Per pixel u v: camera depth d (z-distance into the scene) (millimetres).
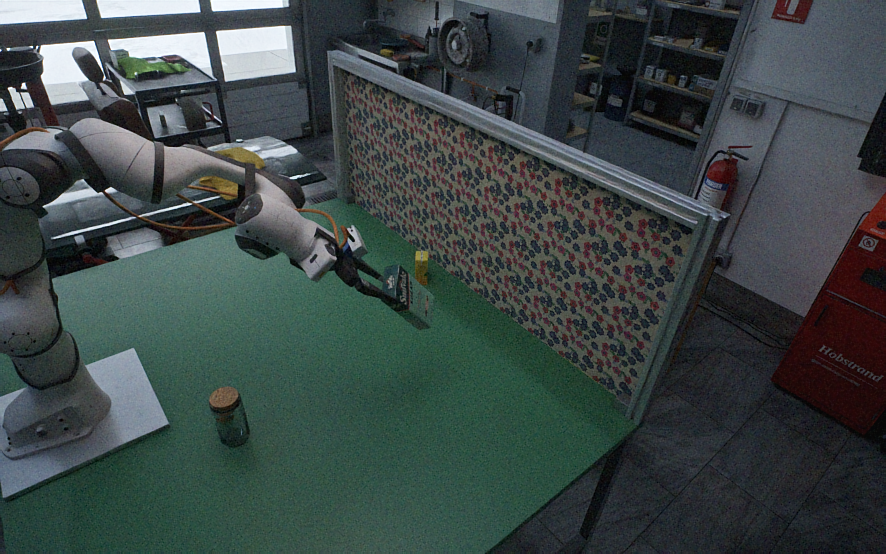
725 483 2124
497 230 1574
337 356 1481
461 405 1362
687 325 2444
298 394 1359
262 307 1636
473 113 1426
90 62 2454
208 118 3730
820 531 1972
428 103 1561
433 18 4232
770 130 2612
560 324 1496
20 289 1023
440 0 4100
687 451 2245
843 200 2468
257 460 1191
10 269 972
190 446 1210
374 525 1083
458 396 1387
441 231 1807
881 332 2141
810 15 2326
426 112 1649
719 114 2750
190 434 1236
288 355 1472
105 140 905
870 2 2152
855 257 2124
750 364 2720
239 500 1109
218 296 1667
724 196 2774
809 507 2053
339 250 1062
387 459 1215
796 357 2449
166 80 3364
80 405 1177
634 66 5729
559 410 1367
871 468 2222
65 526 1038
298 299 1680
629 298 1273
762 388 2581
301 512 1096
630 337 1311
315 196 3971
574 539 1676
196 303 1632
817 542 1935
